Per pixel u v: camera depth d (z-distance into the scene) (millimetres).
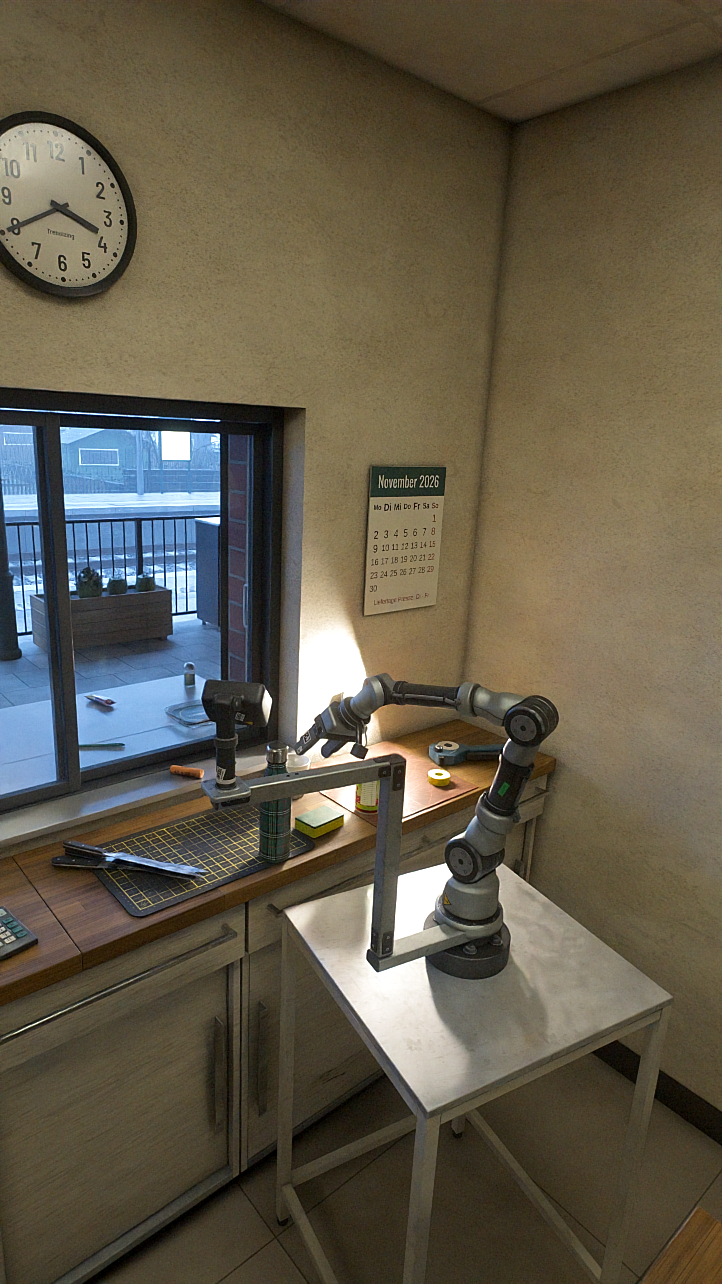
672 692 1980
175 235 1557
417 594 2277
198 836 1737
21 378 1430
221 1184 1786
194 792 1923
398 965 1324
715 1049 2033
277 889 1646
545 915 1594
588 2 1502
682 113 1755
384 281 1936
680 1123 2118
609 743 2147
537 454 2191
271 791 1115
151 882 1553
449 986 1373
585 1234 1808
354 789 2004
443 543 2319
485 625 2434
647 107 1814
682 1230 913
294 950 1585
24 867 1589
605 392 2002
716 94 1695
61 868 1592
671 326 1845
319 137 1719
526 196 2097
